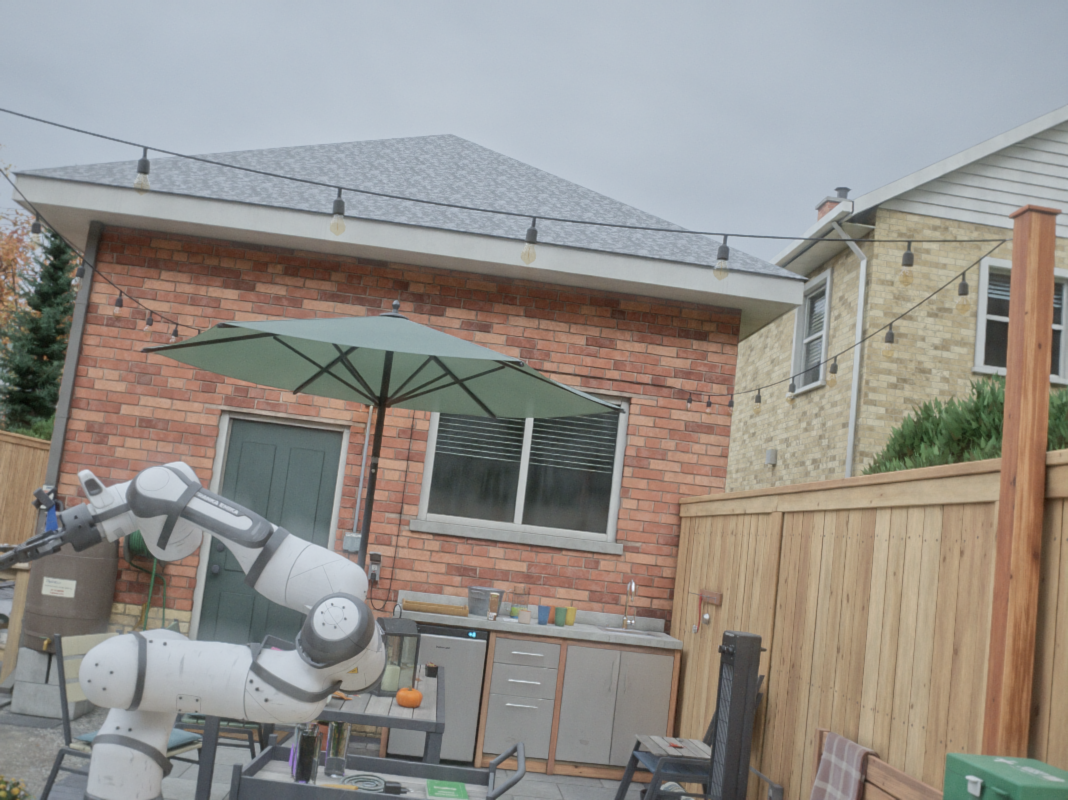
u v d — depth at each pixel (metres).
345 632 1.516
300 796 2.634
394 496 7.181
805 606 4.655
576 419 8.572
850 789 3.691
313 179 7.654
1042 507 2.816
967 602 3.224
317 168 7.964
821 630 4.427
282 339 4.902
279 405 7.185
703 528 6.680
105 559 6.511
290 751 3.033
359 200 7.317
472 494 8.423
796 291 7.196
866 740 3.825
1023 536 2.800
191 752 5.917
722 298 7.320
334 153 8.485
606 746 6.521
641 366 7.445
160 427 7.094
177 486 1.664
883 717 3.709
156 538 1.696
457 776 3.033
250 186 7.248
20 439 14.385
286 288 7.285
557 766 6.511
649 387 7.432
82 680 1.488
